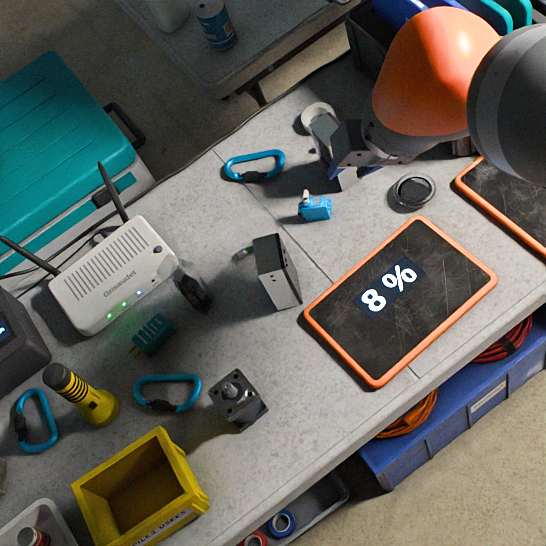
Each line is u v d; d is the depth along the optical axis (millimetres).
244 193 1303
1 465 1140
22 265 1833
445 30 745
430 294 1106
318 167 1291
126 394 1165
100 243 1281
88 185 1783
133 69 2649
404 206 1209
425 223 1168
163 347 1190
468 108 664
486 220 1159
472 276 1104
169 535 1039
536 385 1757
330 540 1699
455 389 1794
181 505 966
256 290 1200
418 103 777
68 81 1936
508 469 1680
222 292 1214
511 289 1093
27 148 1850
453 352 1069
